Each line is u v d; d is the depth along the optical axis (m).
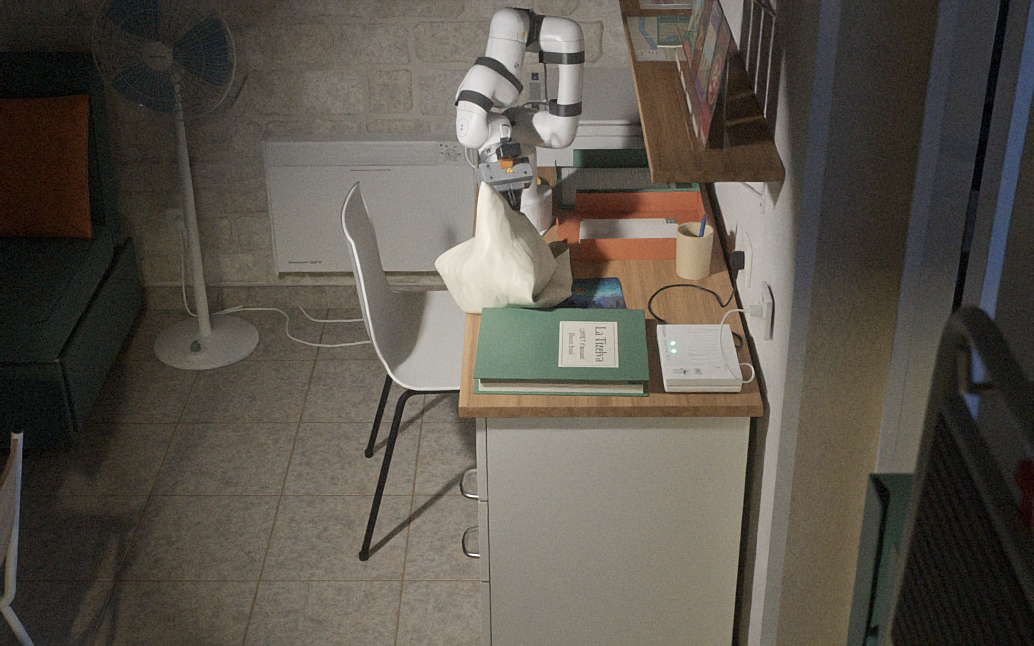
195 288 4.201
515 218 2.848
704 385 2.604
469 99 2.912
